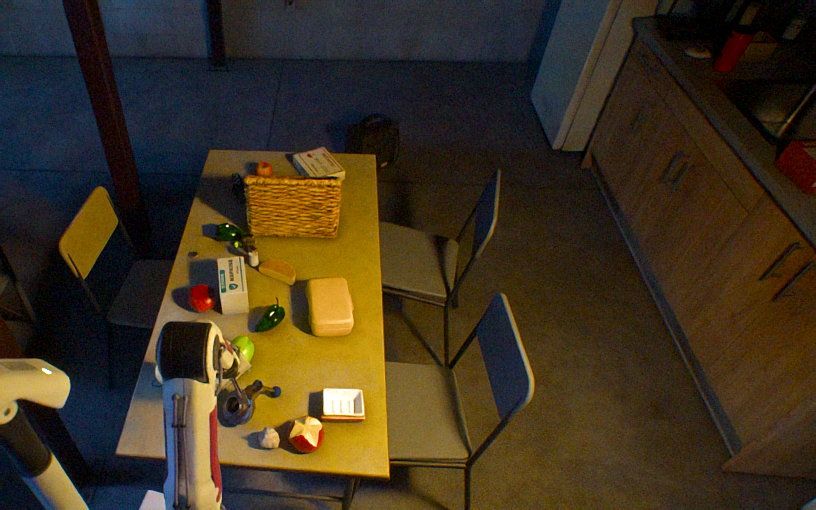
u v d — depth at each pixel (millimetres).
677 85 2673
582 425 2403
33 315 2717
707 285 2388
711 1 2752
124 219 2838
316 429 1532
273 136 4023
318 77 4603
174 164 3830
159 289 2385
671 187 2671
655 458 2293
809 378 1887
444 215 3369
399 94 4369
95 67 2258
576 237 3200
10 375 675
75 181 3740
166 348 916
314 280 1893
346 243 2123
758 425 2084
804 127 2505
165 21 4721
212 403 969
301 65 4759
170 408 958
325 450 1556
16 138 4134
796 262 1960
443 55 4681
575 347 2681
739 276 2212
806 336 1906
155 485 2291
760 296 2104
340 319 1774
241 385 1710
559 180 3563
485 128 4001
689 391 2498
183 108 4339
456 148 3843
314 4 4497
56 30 4875
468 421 2436
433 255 2473
